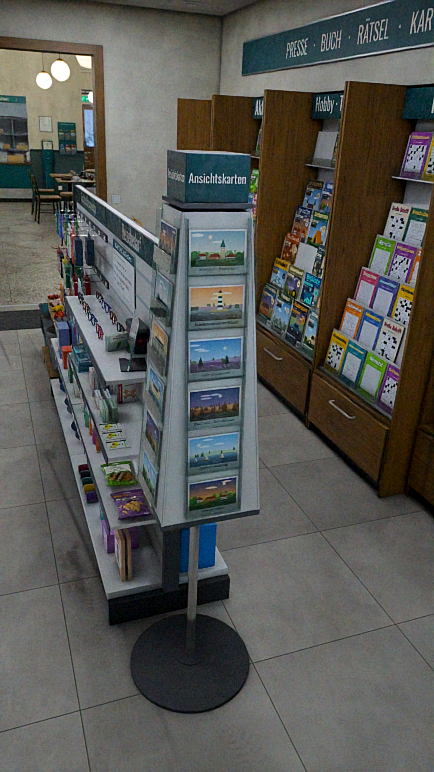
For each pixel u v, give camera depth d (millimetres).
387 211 3356
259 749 1810
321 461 3416
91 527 2559
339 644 2196
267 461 3390
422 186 3204
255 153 5022
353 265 3416
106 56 5377
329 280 3400
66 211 3540
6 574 2457
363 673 2082
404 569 2593
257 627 2253
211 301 1481
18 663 2058
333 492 3126
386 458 3006
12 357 4700
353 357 3316
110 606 2194
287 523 2860
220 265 1459
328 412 3475
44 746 1790
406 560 2648
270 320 4259
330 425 3468
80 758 1761
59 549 2615
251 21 5011
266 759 1782
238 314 1517
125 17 5311
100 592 2386
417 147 3153
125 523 2124
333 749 1820
